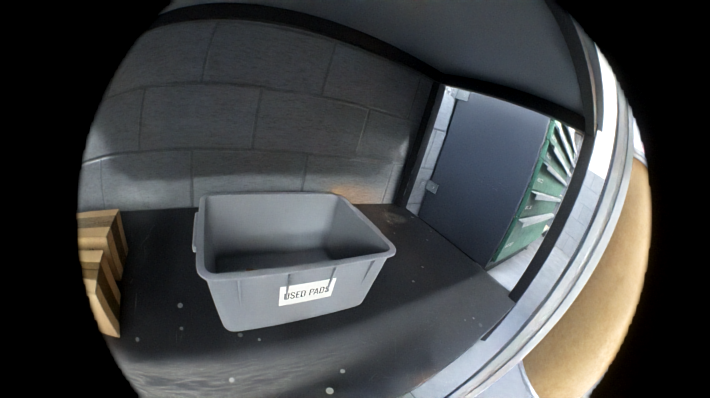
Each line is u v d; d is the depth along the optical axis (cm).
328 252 63.9
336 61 67.2
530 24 20.3
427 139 97.5
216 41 43.6
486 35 34.1
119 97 29.9
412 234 89.1
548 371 47.7
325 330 42.2
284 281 33.7
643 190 23.3
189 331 30.2
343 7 41.5
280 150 74.2
